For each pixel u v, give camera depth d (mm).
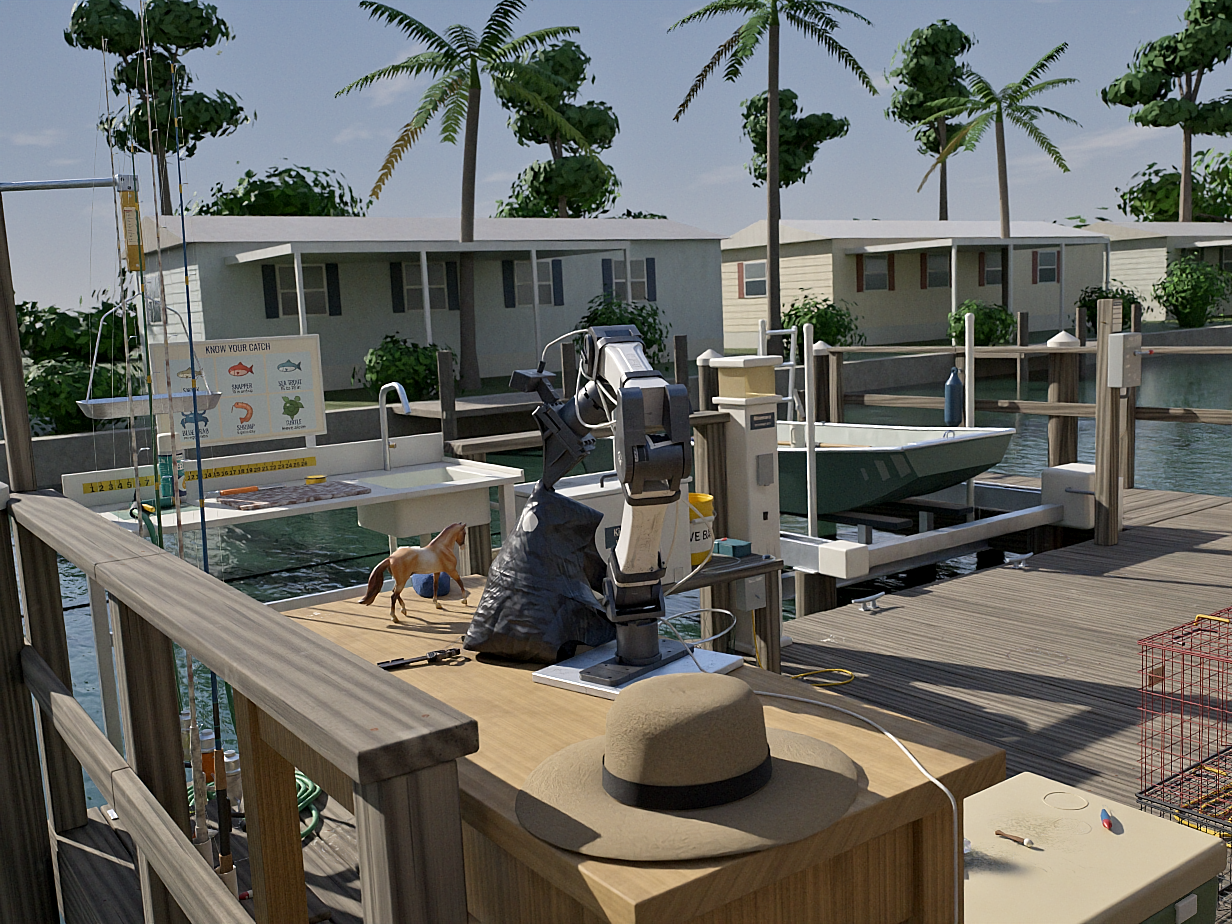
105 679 3294
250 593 8471
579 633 1745
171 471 3297
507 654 1774
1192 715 3729
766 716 1505
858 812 1217
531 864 1202
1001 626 4812
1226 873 2653
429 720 1240
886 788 1268
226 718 5799
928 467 6201
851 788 1256
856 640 4715
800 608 5766
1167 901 1957
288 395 3621
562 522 1782
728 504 4618
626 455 1483
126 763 2252
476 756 1416
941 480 6489
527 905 1286
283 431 3622
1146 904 1917
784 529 9887
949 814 1357
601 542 3759
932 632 4773
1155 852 2033
